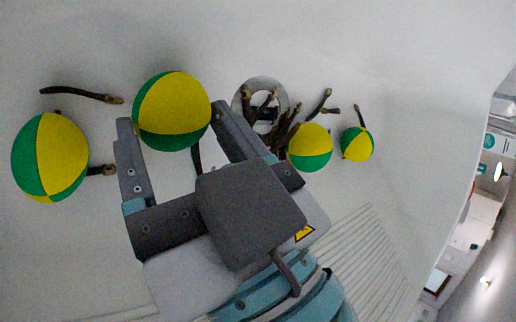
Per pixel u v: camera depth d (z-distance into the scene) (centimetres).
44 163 7.3
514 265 101.4
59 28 8.1
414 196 36.1
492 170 220.8
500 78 11.7
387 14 10.2
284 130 24.7
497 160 210.7
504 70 9.6
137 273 15.2
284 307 6.1
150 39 13.4
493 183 219.5
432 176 32.6
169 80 11.6
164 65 15.4
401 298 27.4
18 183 6.5
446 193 30.2
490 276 148.4
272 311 6.0
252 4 11.8
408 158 36.6
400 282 29.9
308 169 24.1
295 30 16.2
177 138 12.8
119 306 12.5
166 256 6.5
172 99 11.6
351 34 15.2
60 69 9.8
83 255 13.2
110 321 11.1
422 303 327.4
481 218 211.5
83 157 10.4
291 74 24.2
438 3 6.7
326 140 22.8
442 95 27.2
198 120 13.3
